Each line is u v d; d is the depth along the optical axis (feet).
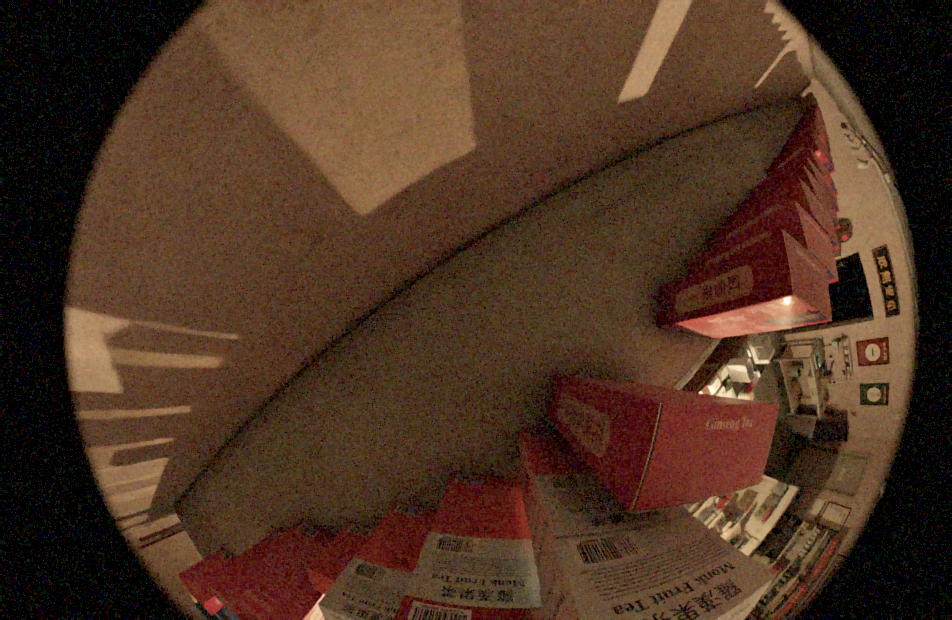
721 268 0.653
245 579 0.325
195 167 0.164
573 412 0.718
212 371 0.536
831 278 0.371
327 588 0.505
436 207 0.769
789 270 0.353
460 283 1.114
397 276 1.009
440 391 1.053
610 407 0.490
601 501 0.431
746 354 5.546
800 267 0.353
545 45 0.356
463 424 1.033
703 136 1.269
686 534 0.255
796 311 0.404
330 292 0.774
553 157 0.874
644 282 1.103
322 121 0.294
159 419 0.357
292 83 0.193
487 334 1.083
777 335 8.590
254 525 0.912
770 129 1.393
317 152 0.344
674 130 1.180
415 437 1.026
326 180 0.416
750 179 1.220
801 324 0.465
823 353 5.276
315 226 0.500
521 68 0.407
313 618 0.368
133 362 0.194
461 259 1.129
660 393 0.493
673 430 0.317
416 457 1.013
